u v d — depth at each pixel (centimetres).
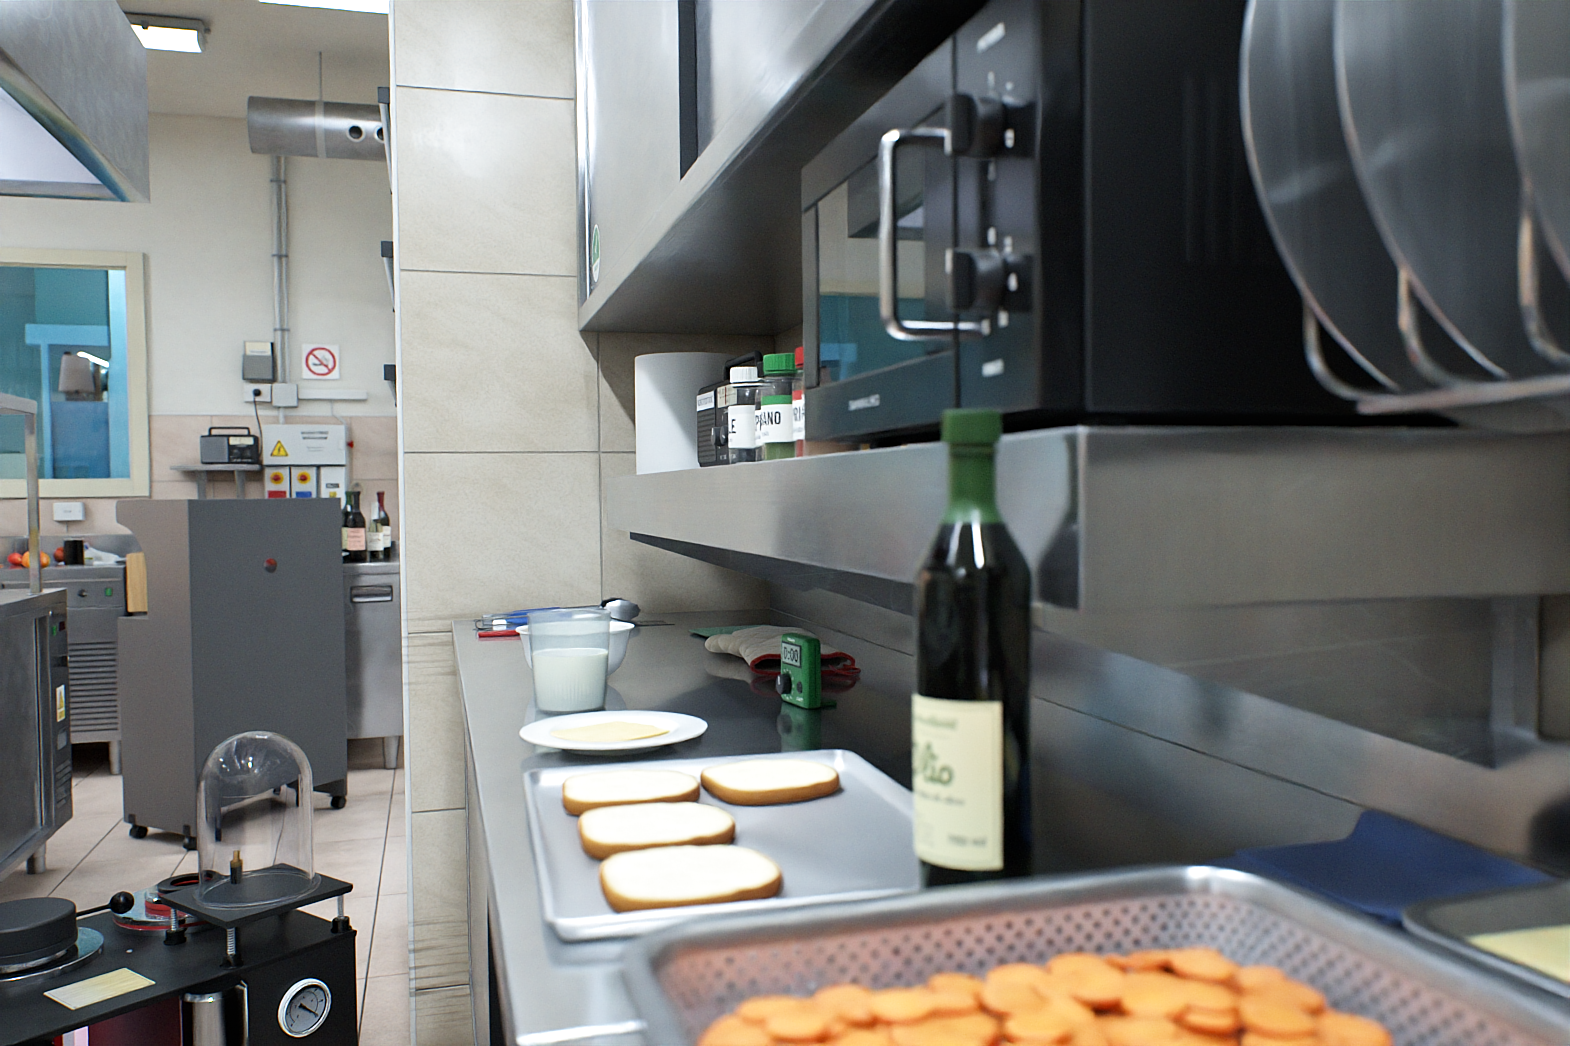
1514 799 84.3
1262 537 68.5
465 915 255.2
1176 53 71.8
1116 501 65.9
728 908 71.6
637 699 152.9
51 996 202.3
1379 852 82.3
